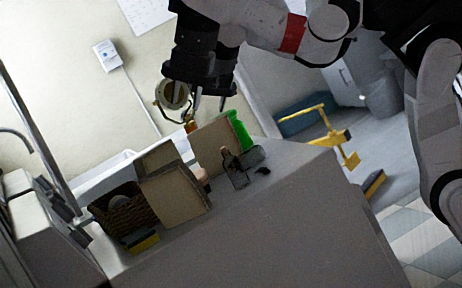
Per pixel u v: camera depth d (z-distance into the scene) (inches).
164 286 75.21
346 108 273.88
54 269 72.82
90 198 122.33
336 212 78.78
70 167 155.39
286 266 77.86
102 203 91.88
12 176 120.15
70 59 154.45
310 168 77.96
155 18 157.56
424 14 83.84
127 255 78.38
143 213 83.05
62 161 154.99
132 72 157.27
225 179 87.29
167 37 158.52
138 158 92.26
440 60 83.66
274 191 77.24
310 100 291.24
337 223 78.86
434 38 84.18
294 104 290.12
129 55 156.99
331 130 184.79
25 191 100.88
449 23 85.04
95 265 74.28
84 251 77.09
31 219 79.43
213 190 85.43
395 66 255.15
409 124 89.96
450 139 86.57
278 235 77.53
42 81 153.45
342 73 256.96
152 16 157.42
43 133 153.93
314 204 78.23
